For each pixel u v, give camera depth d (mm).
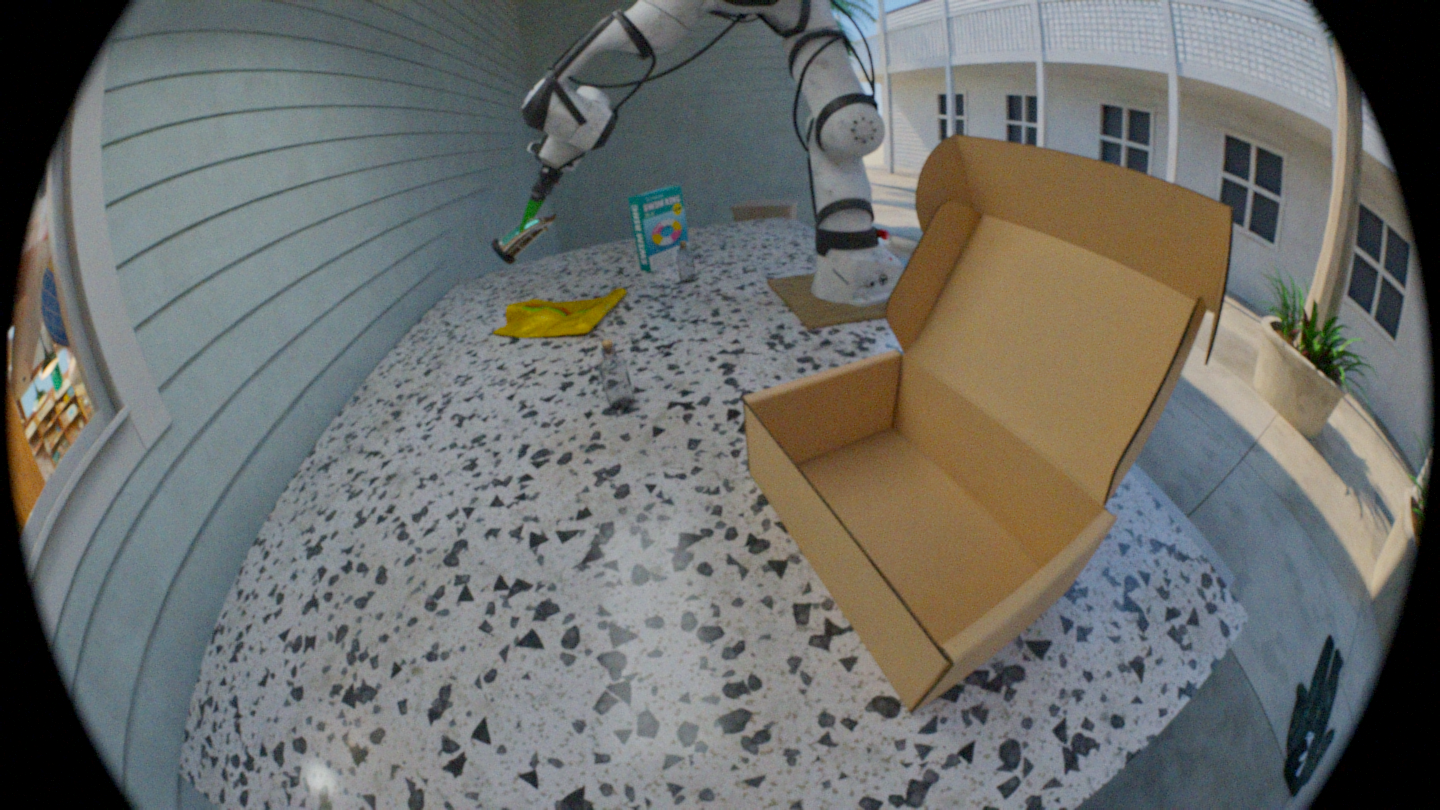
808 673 298
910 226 4936
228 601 318
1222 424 1425
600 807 216
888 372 476
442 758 233
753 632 335
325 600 355
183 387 350
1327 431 926
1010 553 349
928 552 371
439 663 311
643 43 587
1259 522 877
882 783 215
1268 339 1345
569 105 640
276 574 377
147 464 244
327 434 673
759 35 3247
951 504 413
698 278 1073
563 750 254
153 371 271
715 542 419
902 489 441
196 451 372
